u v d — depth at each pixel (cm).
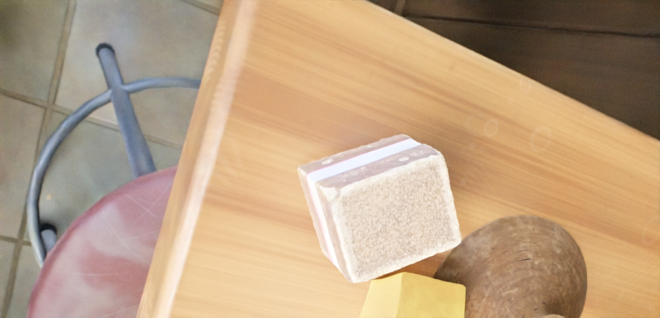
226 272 17.9
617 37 56.7
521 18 70.0
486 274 20.1
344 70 17.0
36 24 89.5
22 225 98.4
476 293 20.1
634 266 23.4
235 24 16.0
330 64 16.8
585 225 21.8
